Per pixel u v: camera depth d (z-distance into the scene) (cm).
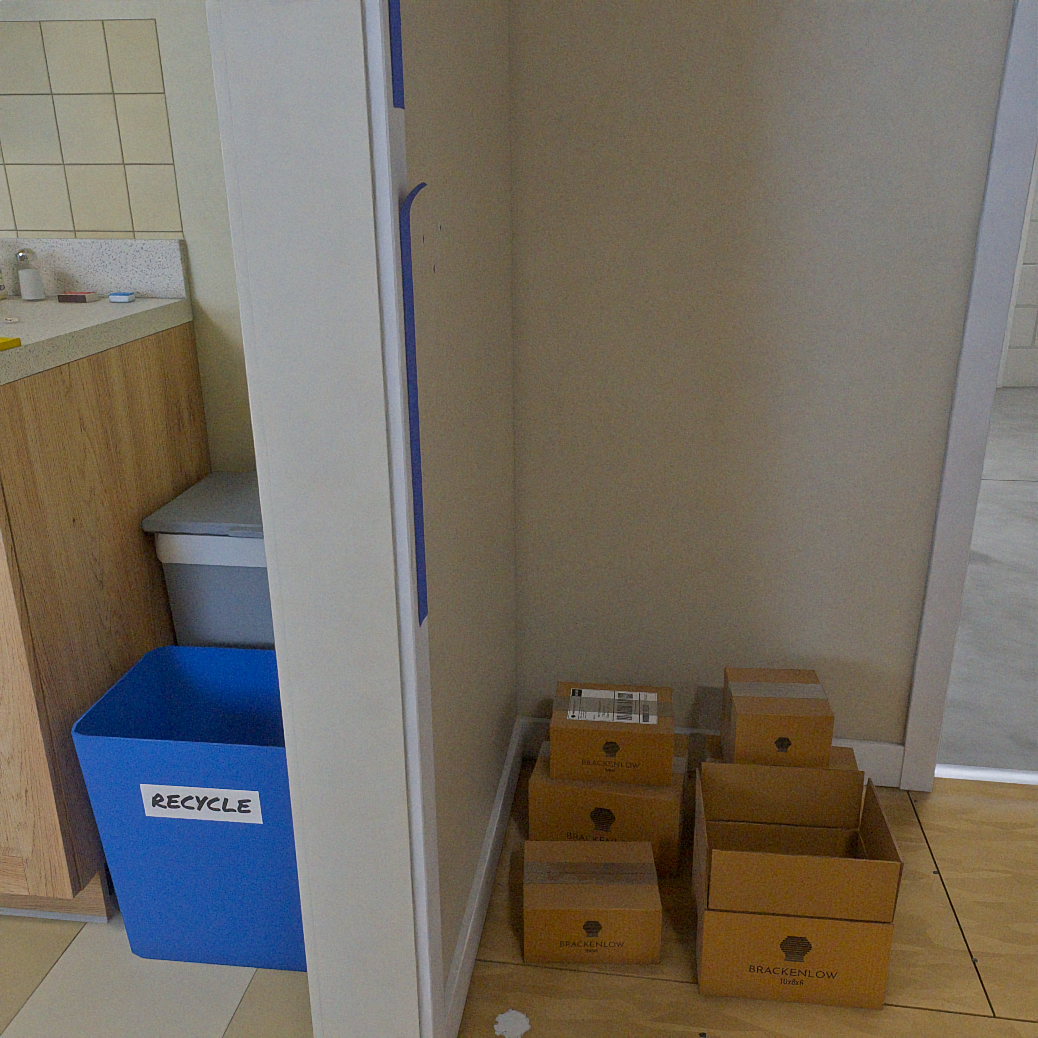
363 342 90.1
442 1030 123.9
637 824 163.5
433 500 113.7
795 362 165.2
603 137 157.6
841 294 160.6
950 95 148.8
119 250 173.3
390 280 88.3
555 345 170.0
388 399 92.1
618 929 145.9
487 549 152.8
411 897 111.3
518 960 149.0
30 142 170.9
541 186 161.5
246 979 146.4
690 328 165.8
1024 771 193.0
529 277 166.7
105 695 145.5
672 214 160.0
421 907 112.2
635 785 164.4
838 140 153.0
